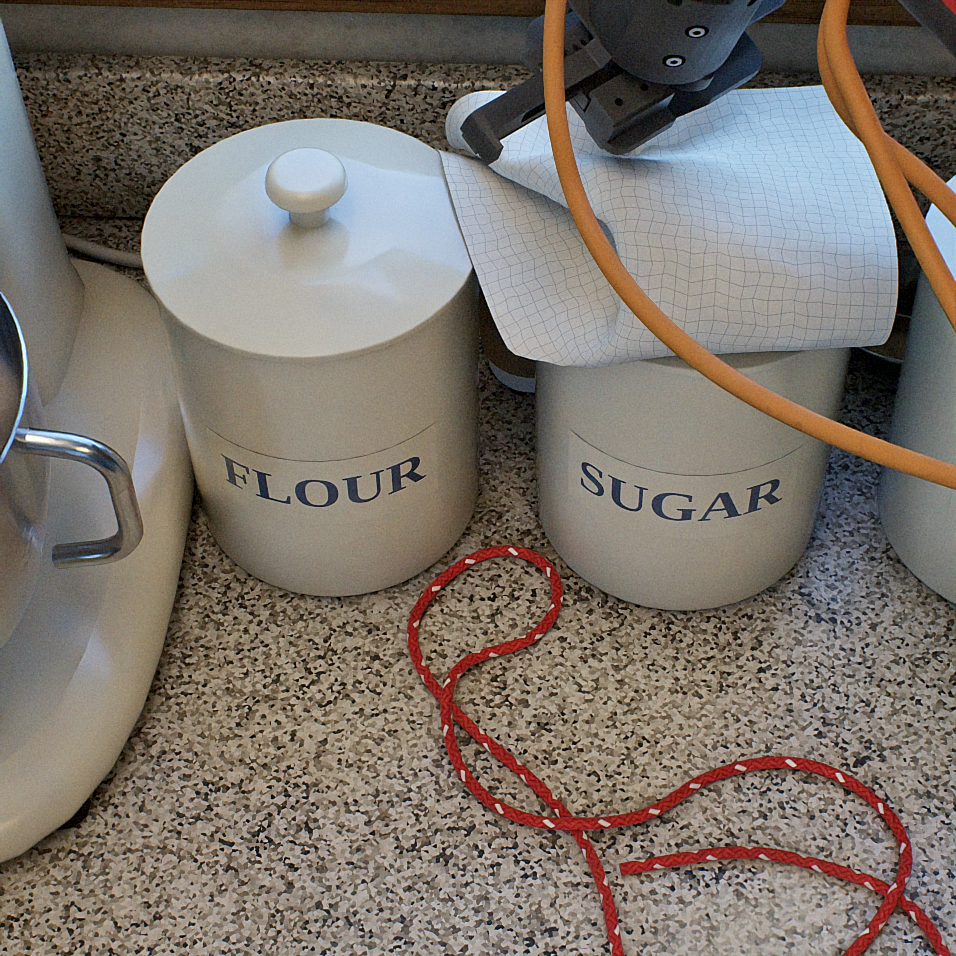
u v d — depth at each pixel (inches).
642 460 32.50
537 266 31.70
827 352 31.35
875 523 36.92
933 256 21.66
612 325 30.48
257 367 31.20
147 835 33.11
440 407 33.20
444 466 34.47
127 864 32.79
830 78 22.36
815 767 33.51
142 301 38.82
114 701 33.35
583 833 32.79
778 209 29.99
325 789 33.60
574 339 30.76
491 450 38.16
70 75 39.31
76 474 36.02
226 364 31.47
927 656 35.08
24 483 29.33
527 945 31.78
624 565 34.87
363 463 33.02
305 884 32.51
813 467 33.89
